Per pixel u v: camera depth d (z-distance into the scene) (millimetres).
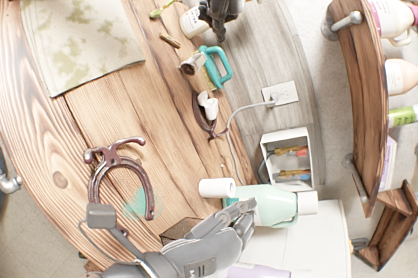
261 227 621
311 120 525
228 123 534
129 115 249
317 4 331
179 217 308
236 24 459
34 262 396
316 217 541
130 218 219
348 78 401
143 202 245
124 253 193
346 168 549
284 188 653
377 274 517
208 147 442
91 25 179
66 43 146
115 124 225
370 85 265
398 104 346
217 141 488
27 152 111
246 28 455
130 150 243
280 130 592
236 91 584
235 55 518
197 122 413
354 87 372
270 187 416
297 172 599
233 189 363
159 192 279
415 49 216
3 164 355
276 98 503
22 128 106
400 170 430
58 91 146
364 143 382
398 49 262
